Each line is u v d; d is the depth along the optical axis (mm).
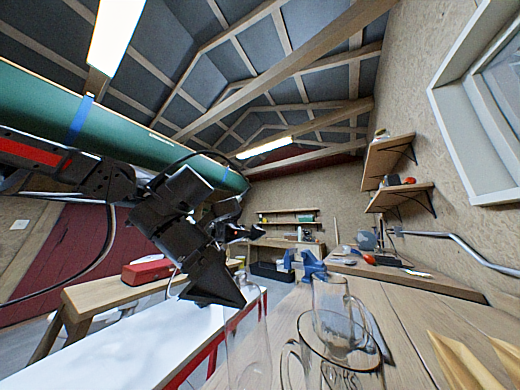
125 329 397
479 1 501
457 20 566
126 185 190
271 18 1438
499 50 534
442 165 688
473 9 516
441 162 691
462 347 259
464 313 485
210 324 401
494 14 487
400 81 978
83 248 2373
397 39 978
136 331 387
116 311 1314
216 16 1633
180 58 2172
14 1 1625
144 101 2423
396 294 567
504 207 479
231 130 3339
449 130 615
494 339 291
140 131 1724
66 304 876
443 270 841
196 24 1848
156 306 494
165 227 199
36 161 209
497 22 503
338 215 3138
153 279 1051
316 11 1265
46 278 2134
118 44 1124
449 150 617
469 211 593
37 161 210
